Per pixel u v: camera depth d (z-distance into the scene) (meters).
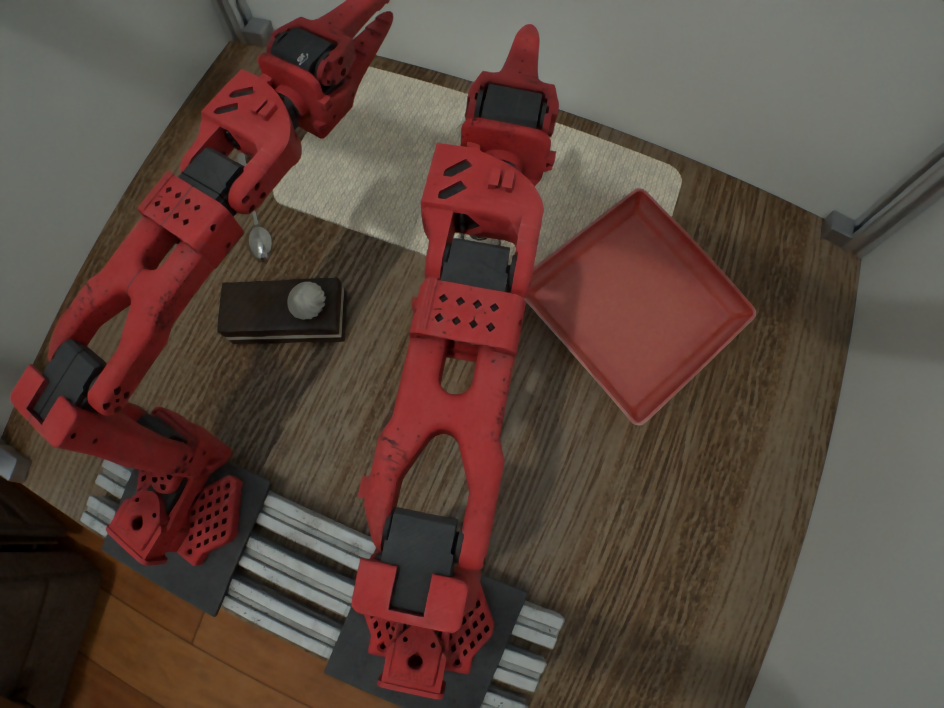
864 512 0.436
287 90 0.312
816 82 0.443
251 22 0.650
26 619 0.899
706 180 0.618
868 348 0.525
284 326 0.532
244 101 0.306
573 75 0.578
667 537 0.524
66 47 0.444
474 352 0.297
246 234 0.602
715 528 0.526
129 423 0.328
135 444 0.323
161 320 0.291
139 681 1.188
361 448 0.546
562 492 0.535
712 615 0.505
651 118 0.591
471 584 0.301
